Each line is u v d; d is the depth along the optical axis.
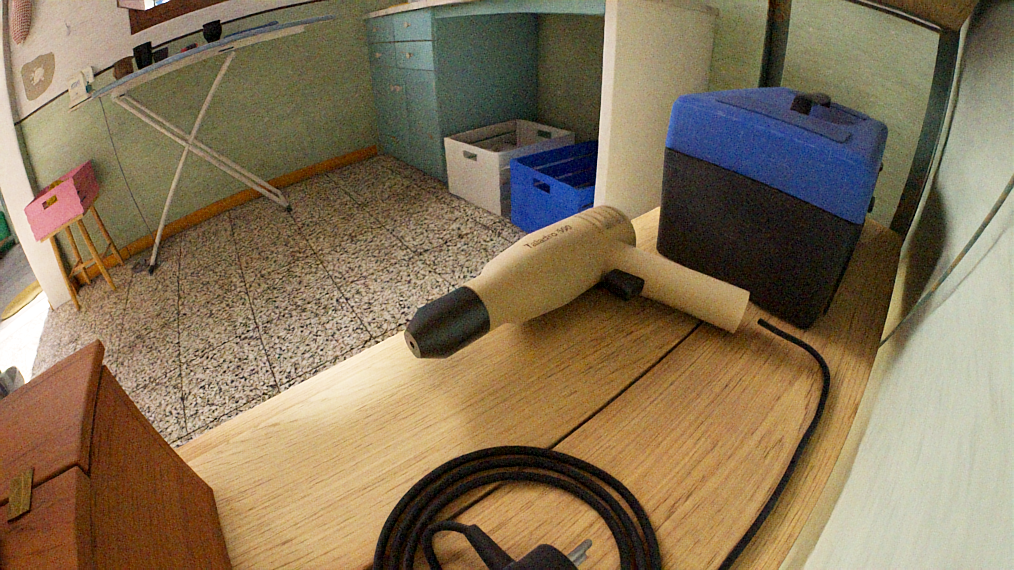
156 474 0.153
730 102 0.339
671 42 1.069
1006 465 0.056
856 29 0.809
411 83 1.787
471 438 0.279
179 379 0.948
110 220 1.384
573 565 0.178
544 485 0.251
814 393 0.298
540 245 0.348
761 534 0.210
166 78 1.313
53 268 1.123
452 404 0.303
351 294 1.282
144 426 0.164
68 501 0.072
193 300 1.253
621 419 0.291
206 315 1.186
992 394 0.085
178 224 1.699
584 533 0.223
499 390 0.314
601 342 0.355
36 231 0.861
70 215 0.992
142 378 0.930
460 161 1.726
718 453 0.263
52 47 0.710
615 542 0.218
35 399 0.101
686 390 0.311
